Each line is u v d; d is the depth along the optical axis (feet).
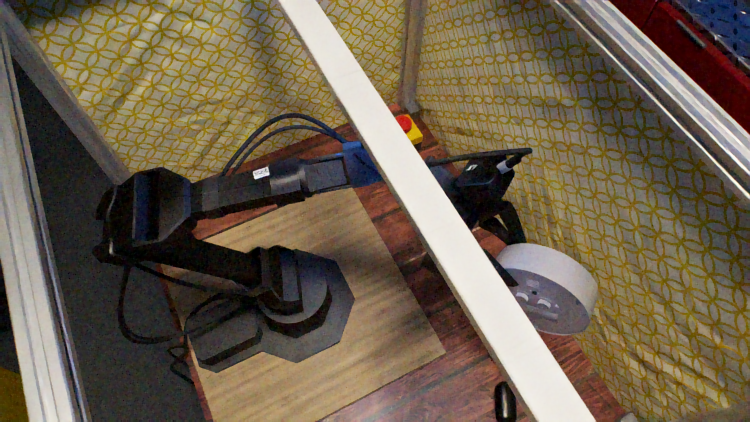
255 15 2.763
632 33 1.832
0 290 5.501
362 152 1.895
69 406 1.193
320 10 1.785
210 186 1.980
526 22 2.371
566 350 3.107
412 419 2.904
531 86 2.531
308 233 3.425
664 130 1.897
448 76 3.280
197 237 3.436
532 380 1.189
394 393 2.971
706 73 3.341
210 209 1.932
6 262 1.366
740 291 1.866
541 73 2.420
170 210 1.928
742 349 1.963
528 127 2.696
